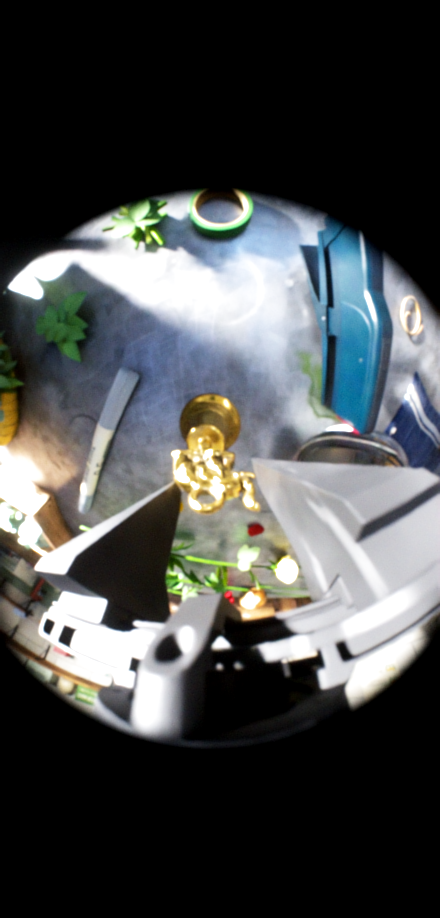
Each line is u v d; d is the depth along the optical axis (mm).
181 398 174
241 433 194
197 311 123
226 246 84
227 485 87
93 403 175
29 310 93
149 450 211
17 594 847
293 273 94
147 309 120
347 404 118
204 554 351
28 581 906
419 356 106
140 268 94
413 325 88
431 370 110
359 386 96
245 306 119
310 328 123
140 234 68
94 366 150
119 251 79
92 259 78
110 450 213
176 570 416
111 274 93
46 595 1043
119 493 259
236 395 170
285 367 149
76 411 180
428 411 141
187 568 402
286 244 76
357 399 103
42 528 248
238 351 144
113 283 99
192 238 78
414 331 90
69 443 208
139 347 142
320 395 161
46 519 261
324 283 80
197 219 61
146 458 218
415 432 164
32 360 132
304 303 110
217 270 99
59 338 111
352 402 110
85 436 201
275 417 180
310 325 122
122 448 211
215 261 93
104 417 163
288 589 468
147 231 63
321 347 132
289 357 143
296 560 367
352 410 113
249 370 154
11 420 156
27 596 906
